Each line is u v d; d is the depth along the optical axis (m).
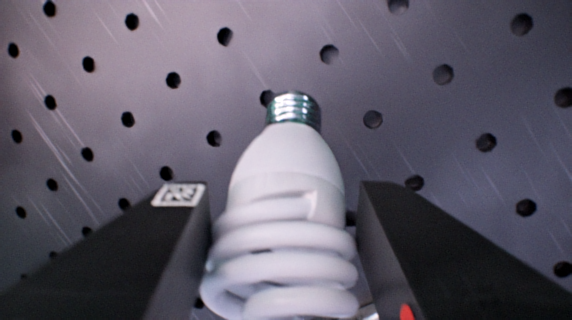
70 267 0.081
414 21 0.218
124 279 0.077
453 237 0.091
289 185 0.124
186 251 0.096
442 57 0.220
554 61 0.207
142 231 0.095
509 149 0.224
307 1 0.229
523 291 0.072
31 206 0.320
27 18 0.275
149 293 0.073
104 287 0.075
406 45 0.222
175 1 0.247
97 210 0.305
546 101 0.213
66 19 0.268
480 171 0.231
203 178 0.275
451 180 0.236
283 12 0.234
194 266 0.105
